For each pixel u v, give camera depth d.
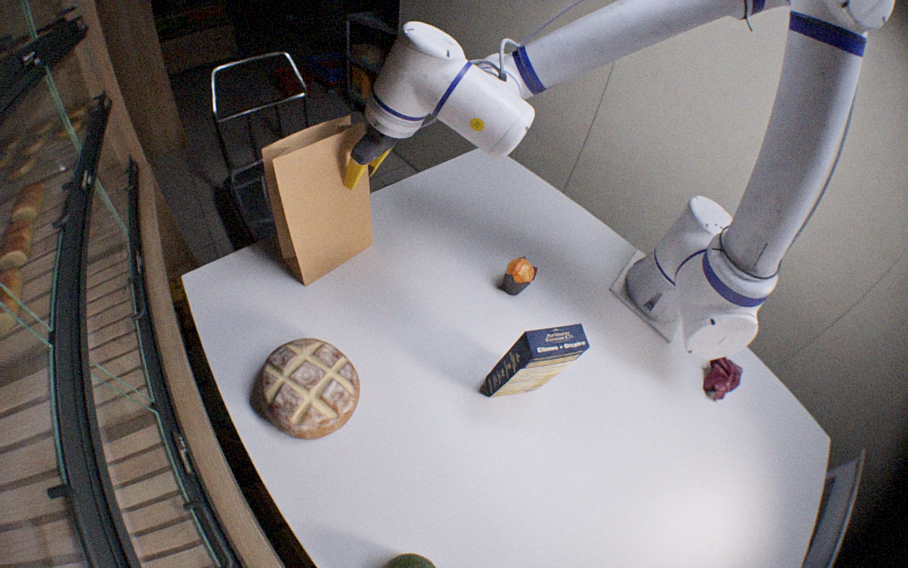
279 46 4.964
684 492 0.329
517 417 0.513
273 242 0.818
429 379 0.577
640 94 0.959
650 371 0.549
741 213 0.331
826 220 0.442
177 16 3.754
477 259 0.801
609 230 0.887
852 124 0.303
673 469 0.374
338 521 0.377
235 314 0.658
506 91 0.435
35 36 0.392
